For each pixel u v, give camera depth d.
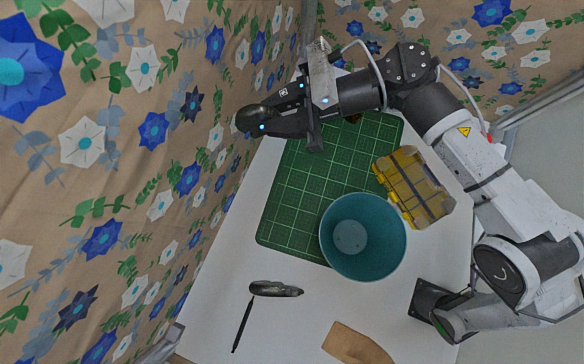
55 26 0.151
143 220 0.314
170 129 0.295
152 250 0.364
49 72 0.158
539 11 0.431
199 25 0.273
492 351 1.060
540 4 0.422
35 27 0.143
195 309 0.599
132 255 0.321
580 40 0.446
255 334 0.587
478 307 0.370
